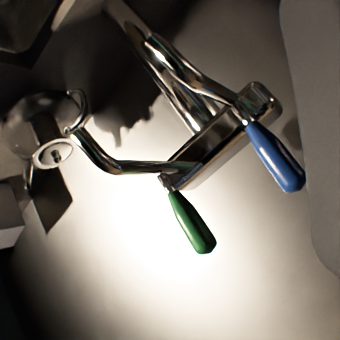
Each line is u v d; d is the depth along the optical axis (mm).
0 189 699
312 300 434
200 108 362
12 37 504
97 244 702
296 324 447
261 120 320
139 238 628
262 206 482
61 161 578
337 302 411
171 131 578
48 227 818
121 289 663
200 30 536
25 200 851
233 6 497
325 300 422
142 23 421
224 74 513
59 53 497
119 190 657
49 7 461
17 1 531
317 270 431
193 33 544
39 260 855
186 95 371
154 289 610
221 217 523
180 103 376
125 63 613
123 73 637
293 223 453
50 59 496
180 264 573
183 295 570
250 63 485
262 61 473
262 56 473
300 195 446
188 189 391
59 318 813
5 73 464
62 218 777
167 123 582
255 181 488
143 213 620
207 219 539
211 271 535
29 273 895
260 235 484
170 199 316
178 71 216
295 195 451
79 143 266
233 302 511
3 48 465
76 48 509
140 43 409
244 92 322
